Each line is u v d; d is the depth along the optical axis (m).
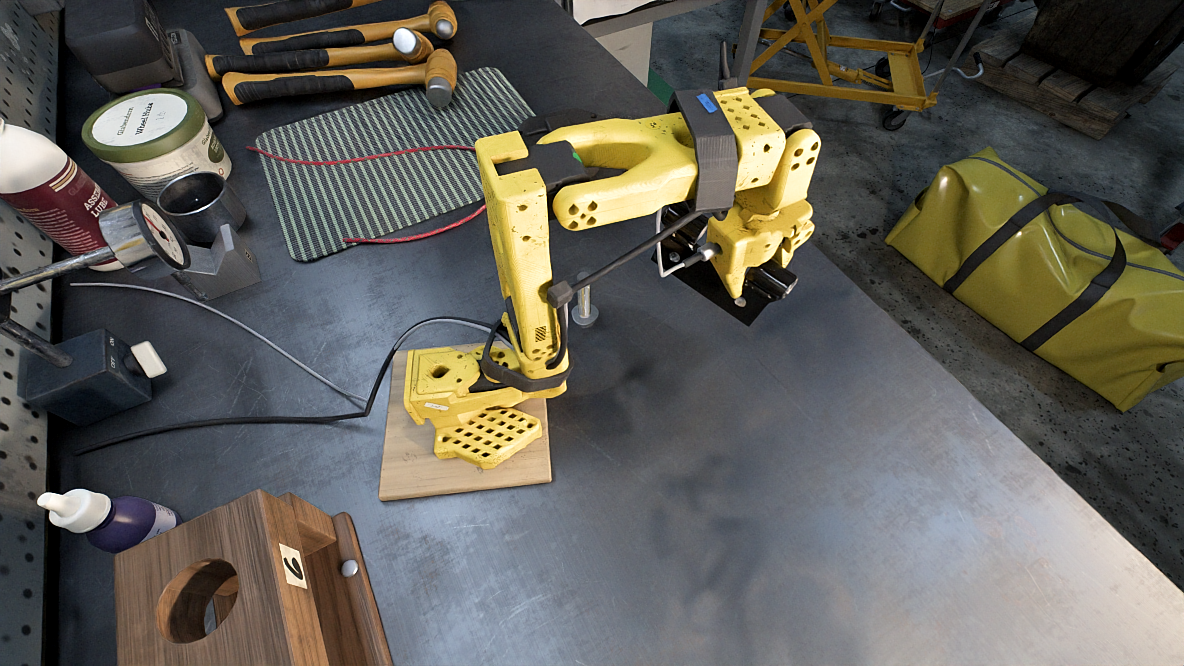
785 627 0.372
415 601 0.383
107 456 0.445
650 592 0.385
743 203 0.352
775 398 0.471
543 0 0.882
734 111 0.288
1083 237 1.421
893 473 0.433
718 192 0.281
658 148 0.278
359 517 0.416
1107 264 1.350
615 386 0.479
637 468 0.436
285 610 0.276
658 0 1.238
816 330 0.511
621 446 0.447
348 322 0.520
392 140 0.672
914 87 2.101
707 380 0.482
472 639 0.369
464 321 0.420
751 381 0.481
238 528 0.298
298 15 0.750
